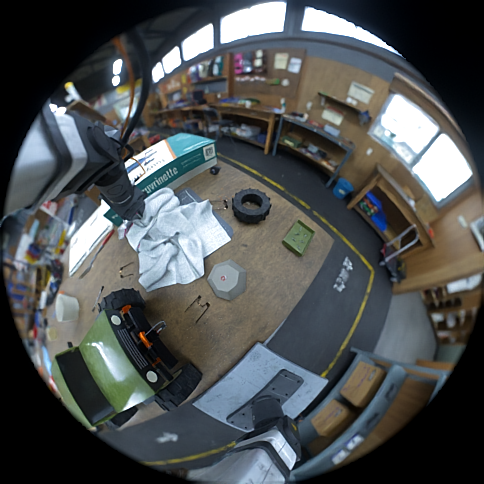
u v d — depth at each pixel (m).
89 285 0.204
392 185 0.693
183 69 1.032
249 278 0.265
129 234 0.272
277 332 0.802
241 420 0.095
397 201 0.745
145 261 0.259
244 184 0.388
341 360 0.643
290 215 0.343
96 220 0.305
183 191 0.363
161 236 0.270
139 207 0.206
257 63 0.679
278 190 1.423
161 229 0.249
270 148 1.782
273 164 1.691
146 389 0.059
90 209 1.247
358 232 1.254
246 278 0.265
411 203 0.606
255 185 0.389
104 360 0.059
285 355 0.715
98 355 0.059
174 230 0.279
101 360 0.057
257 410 0.096
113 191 0.111
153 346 0.117
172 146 0.336
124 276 0.239
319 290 0.949
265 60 0.617
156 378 0.081
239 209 0.297
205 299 0.241
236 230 0.313
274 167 1.653
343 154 1.270
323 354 0.695
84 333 0.129
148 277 0.226
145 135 0.796
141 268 0.246
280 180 1.516
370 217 1.221
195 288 0.249
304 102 1.022
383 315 0.789
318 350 0.717
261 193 0.324
